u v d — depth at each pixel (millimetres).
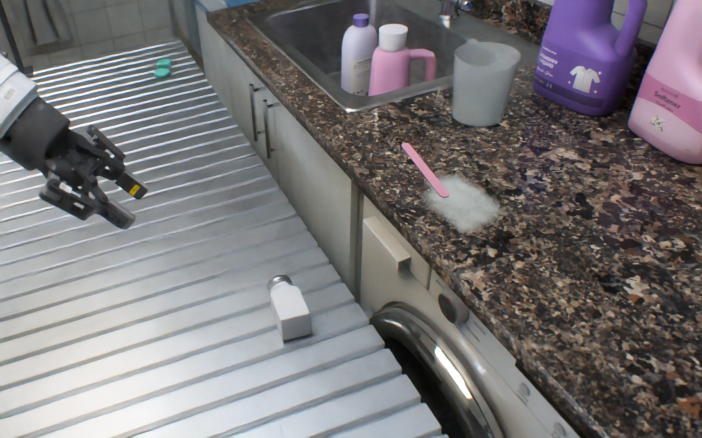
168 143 1321
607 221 793
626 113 1007
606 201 826
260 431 718
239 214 1079
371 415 722
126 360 828
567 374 611
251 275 942
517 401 788
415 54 1256
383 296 1132
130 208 1125
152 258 1012
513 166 916
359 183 950
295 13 1603
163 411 755
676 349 622
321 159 1200
